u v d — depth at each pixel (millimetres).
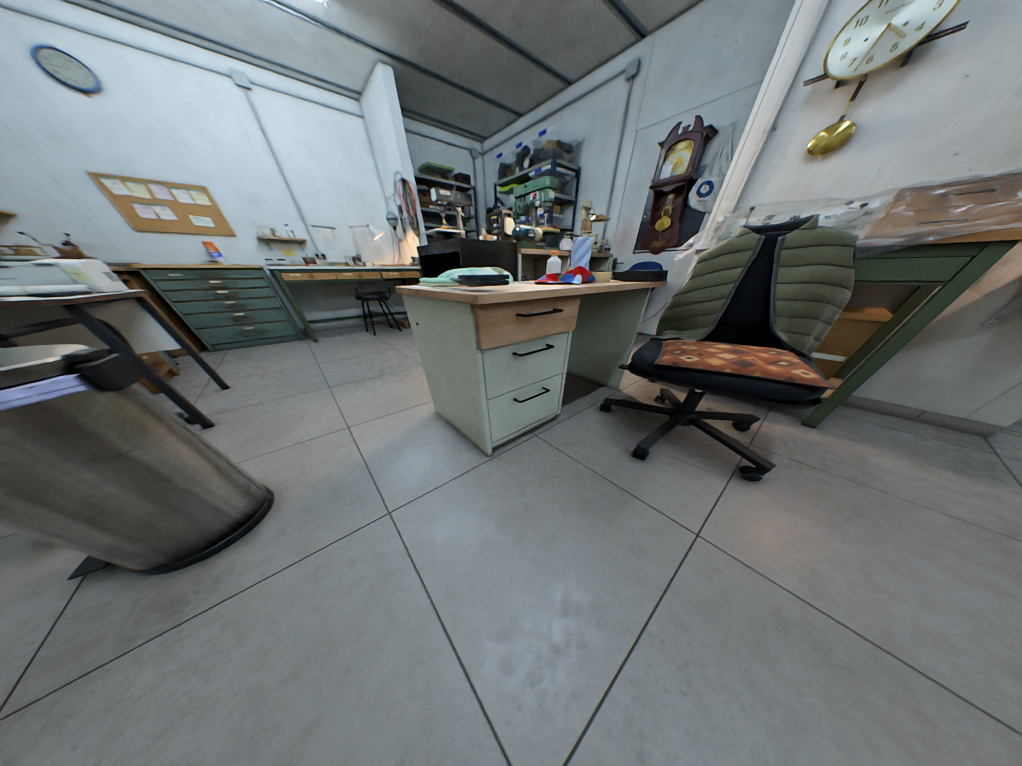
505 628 481
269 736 372
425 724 380
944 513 694
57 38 1512
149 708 397
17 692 414
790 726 374
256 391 1477
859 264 815
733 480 811
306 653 452
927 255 728
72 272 905
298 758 354
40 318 1043
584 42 1796
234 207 2214
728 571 567
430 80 2132
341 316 3111
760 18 1407
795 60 965
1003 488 769
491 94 2309
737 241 838
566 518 694
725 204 1266
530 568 578
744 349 772
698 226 1975
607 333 1330
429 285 797
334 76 2074
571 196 2609
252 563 595
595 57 1923
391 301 3386
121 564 537
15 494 387
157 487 502
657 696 402
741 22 1456
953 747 356
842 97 928
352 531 666
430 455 940
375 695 406
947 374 1011
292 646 461
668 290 2319
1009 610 497
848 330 946
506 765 347
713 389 681
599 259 2415
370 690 411
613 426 1100
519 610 506
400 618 497
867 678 417
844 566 573
